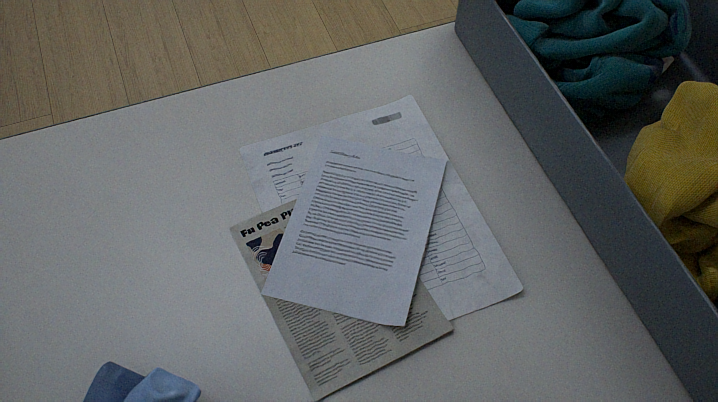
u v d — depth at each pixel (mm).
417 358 673
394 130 829
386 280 717
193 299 706
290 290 710
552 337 687
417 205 767
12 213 760
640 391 657
